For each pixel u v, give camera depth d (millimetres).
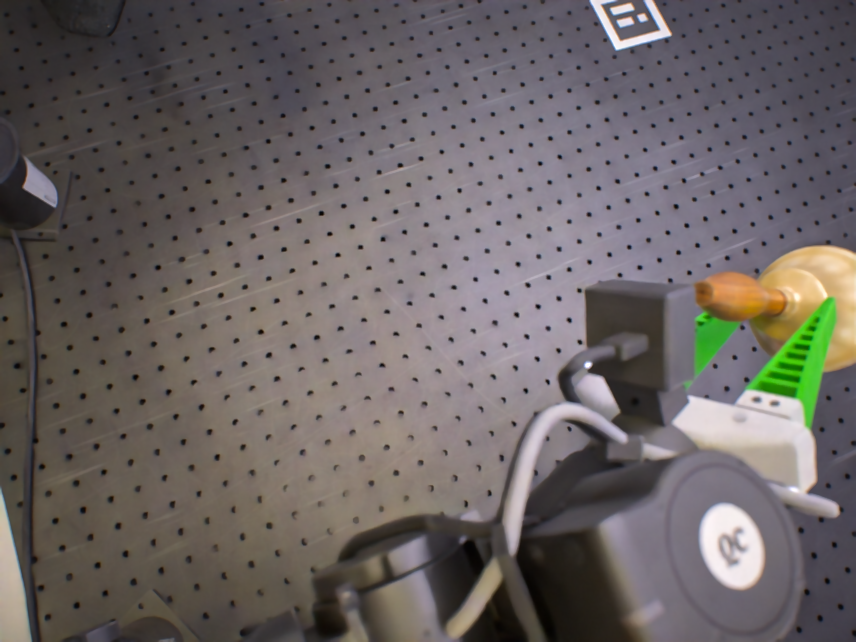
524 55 729
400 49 717
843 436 631
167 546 549
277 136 672
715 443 265
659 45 750
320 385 600
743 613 176
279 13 717
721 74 746
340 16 723
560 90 720
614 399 285
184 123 667
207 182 656
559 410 218
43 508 549
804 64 762
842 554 597
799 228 697
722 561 179
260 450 579
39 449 562
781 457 256
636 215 682
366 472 581
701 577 175
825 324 326
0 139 509
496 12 743
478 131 695
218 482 568
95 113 661
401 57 714
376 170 670
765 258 681
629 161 701
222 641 532
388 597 196
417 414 601
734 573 179
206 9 710
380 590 196
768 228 692
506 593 237
